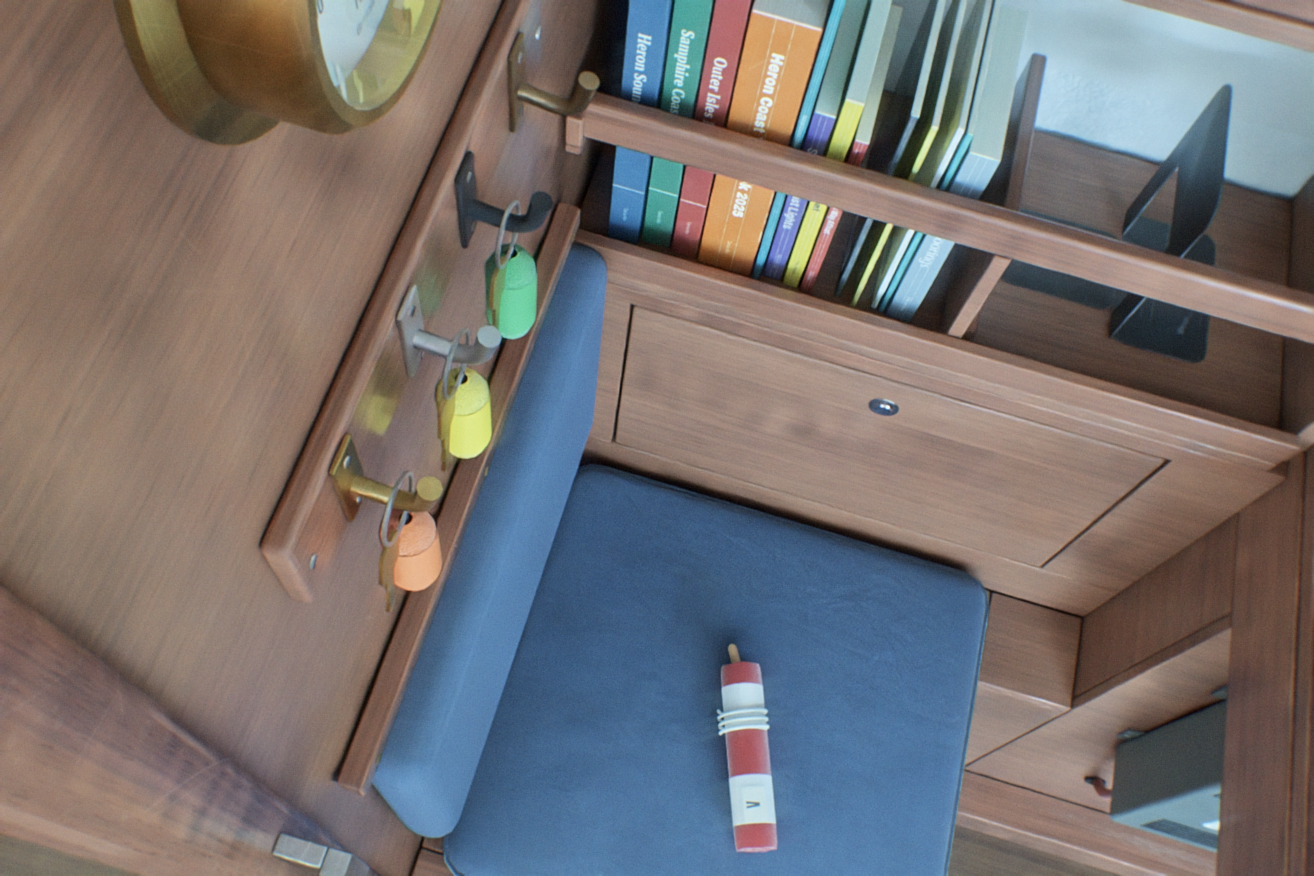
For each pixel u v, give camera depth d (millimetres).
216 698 434
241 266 347
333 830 702
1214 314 775
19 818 288
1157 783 1136
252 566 430
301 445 445
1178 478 952
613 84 934
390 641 693
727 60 730
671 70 753
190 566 374
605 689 1101
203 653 407
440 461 698
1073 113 998
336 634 576
